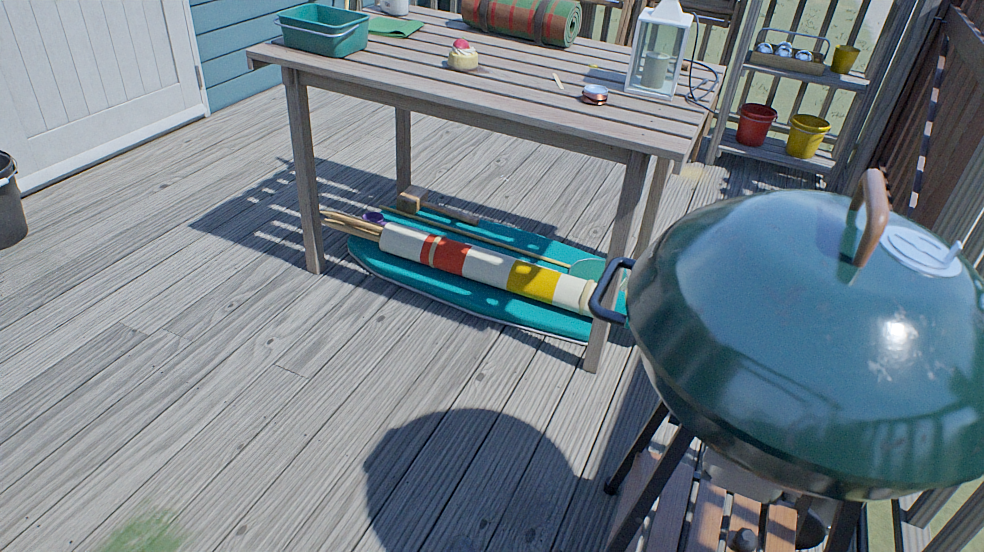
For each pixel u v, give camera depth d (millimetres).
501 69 1652
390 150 2836
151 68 2640
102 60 2428
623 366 1802
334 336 1817
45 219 2195
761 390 645
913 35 2318
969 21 1989
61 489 1353
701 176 2844
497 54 1734
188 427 1516
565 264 2085
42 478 1372
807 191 831
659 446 1575
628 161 1392
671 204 2610
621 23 2846
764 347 651
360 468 1460
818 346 634
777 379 637
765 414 644
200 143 2755
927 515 1249
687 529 1389
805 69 2623
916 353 620
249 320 1842
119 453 1441
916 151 2099
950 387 614
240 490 1387
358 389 1655
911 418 605
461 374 1728
